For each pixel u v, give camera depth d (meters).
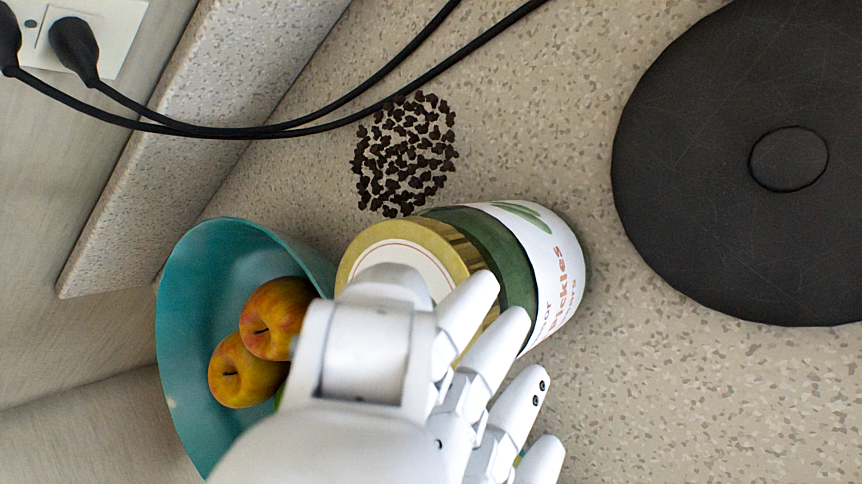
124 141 0.417
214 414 0.481
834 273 0.228
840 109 0.220
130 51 0.347
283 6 0.356
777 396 0.261
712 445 0.281
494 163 0.337
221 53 0.364
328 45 0.408
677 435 0.291
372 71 0.386
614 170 0.280
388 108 0.321
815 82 0.224
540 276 0.235
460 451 0.126
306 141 0.436
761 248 0.243
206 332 0.490
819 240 0.230
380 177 0.331
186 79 0.367
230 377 0.435
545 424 0.338
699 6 0.260
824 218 0.228
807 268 0.233
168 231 0.535
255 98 0.425
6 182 0.390
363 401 0.052
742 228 0.246
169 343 0.472
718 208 0.251
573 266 0.275
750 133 0.240
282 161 0.457
